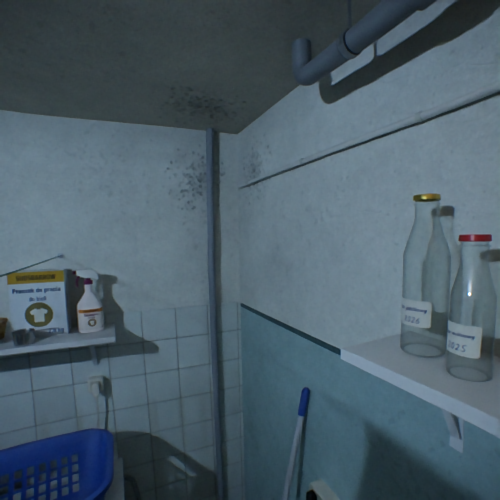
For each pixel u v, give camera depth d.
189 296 1.427
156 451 1.388
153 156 1.322
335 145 0.838
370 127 0.716
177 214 1.383
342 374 0.851
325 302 0.916
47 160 1.146
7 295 1.114
